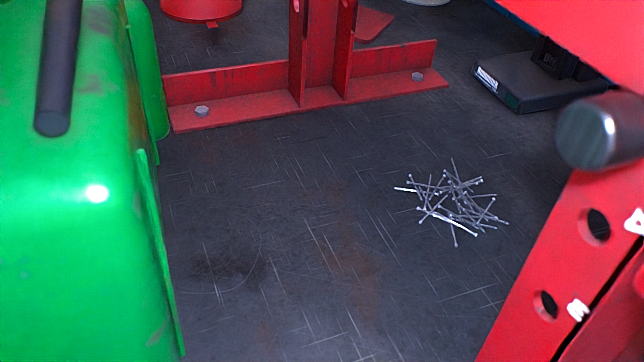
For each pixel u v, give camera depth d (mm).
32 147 241
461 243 532
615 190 246
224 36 833
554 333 307
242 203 553
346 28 646
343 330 447
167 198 551
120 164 248
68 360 291
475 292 487
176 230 519
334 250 513
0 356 270
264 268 491
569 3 231
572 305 288
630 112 193
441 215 548
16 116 258
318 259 503
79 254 242
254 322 446
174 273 479
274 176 589
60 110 237
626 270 250
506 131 688
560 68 728
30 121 255
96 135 253
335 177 595
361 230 536
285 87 715
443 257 516
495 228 550
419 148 647
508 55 786
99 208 232
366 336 444
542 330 317
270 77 695
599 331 300
